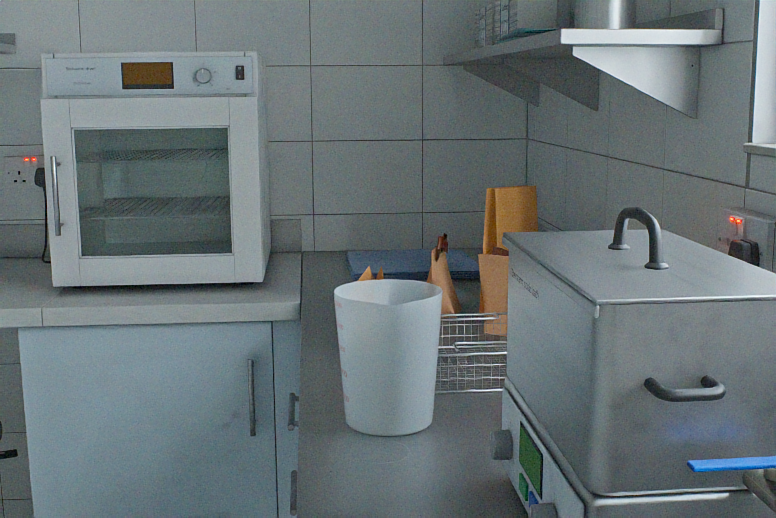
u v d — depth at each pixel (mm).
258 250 2029
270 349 1966
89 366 1940
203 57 1972
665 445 710
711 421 709
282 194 2512
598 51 1391
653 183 1616
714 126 1365
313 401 1313
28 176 2412
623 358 694
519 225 1776
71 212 1981
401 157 2521
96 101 1946
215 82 1983
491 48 1796
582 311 726
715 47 1354
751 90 1250
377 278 1700
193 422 1980
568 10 2113
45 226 2421
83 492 1987
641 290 711
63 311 1895
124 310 1905
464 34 2477
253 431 1949
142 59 1962
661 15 1559
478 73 2365
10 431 2564
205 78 1961
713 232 1377
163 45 2418
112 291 2043
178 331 1942
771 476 685
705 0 1384
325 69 2463
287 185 2509
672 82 1408
